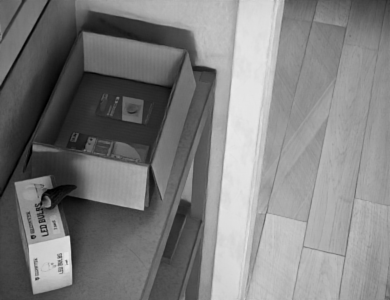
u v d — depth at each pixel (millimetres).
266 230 2858
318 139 3127
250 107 1983
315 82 3314
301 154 3078
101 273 1593
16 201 1583
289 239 2839
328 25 3529
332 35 3491
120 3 1912
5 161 1703
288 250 2811
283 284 2728
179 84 1777
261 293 2703
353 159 3073
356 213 2920
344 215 2912
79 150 1639
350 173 3031
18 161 1774
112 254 1621
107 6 1925
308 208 2924
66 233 1495
